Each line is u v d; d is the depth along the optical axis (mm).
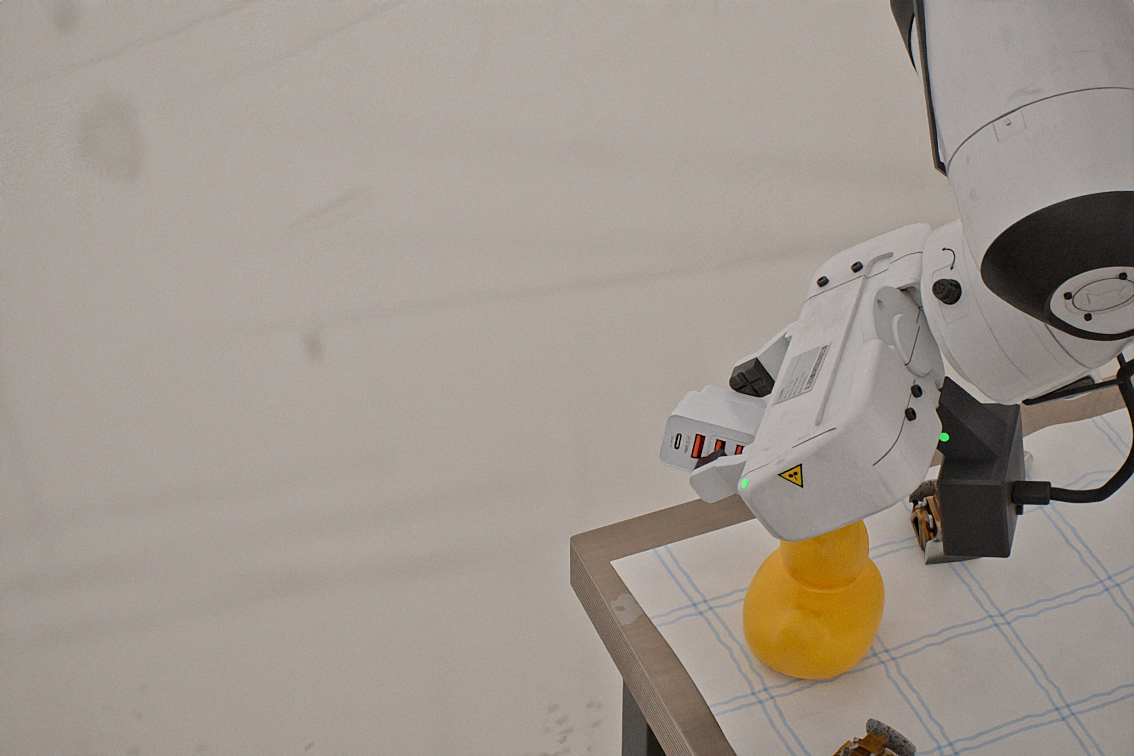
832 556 1137
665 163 1599
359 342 1596
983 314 982
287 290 1543
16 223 1428
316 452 1648
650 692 1175
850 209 1696
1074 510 1252
